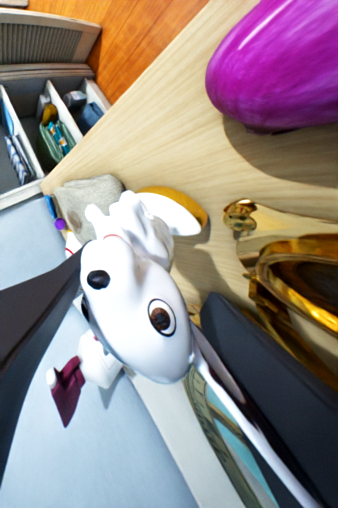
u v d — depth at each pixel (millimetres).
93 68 1063
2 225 537
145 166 152
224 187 91
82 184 238
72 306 504
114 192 181
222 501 152
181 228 110
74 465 197
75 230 284
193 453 163
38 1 1246
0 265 487
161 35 595
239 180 81
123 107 150
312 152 59
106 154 200
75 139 881
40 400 252
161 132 124
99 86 1086
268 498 151
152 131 131
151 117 127
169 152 123
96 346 209
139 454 185
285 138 62
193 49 79
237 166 80
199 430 169
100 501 181
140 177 162
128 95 139
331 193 60
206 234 111
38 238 560
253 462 147
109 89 1018
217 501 153
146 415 198
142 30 657
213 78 56
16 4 1350
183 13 492
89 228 224
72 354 315
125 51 795
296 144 60
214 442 88
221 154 87
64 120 911
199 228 96
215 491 154
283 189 67
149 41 655
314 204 63
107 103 1052
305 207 64
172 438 170
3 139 1087
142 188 154
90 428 207
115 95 994
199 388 91
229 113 58
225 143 83
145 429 192
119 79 915
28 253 530
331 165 57
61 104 874
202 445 164
